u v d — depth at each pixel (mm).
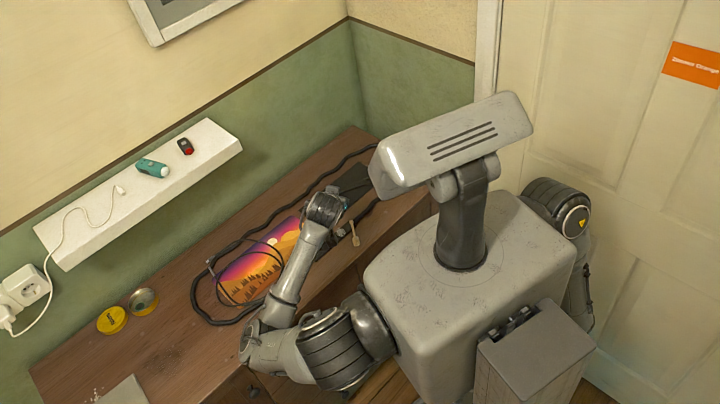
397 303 682
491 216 761
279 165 1657
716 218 1068
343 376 695
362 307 724
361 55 1645
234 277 1410
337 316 719
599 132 1150
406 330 656
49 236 1123
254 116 1481
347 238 1452
